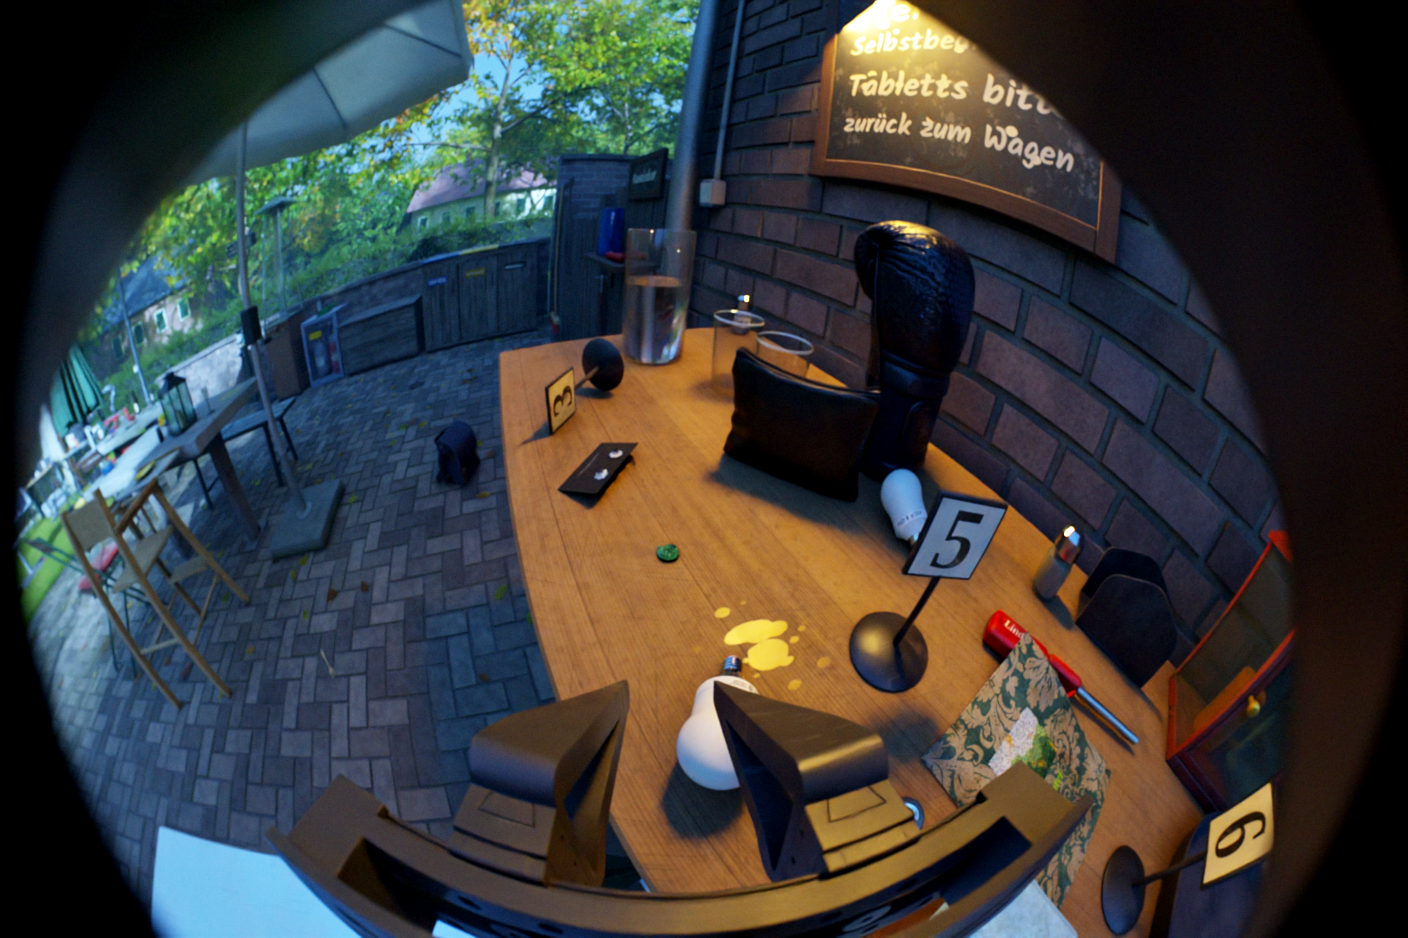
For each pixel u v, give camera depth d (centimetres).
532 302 349.8
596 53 789.0
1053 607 25.4
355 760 39.3
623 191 162.3
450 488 155.7
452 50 80.7
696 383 57.6
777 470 39.3
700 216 103.0
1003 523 37.5
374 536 114.1
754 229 84.1
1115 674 15.8
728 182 88.6
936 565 19.2
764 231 81.3
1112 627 18.2
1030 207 29.5
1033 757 13.0
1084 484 31.6
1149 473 21.2
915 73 35.4
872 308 36.2
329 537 99.7
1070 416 32.9
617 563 28.1
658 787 14.7
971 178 36.2
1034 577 28.1
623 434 43.3
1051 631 22.8
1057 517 36.0
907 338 33.4
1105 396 27.6
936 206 45.3
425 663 82.1
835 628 25.3
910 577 29.9
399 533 122.1
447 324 300.3
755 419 38.1
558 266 343.8
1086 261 25.8
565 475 35.7
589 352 49.0
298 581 71.7
